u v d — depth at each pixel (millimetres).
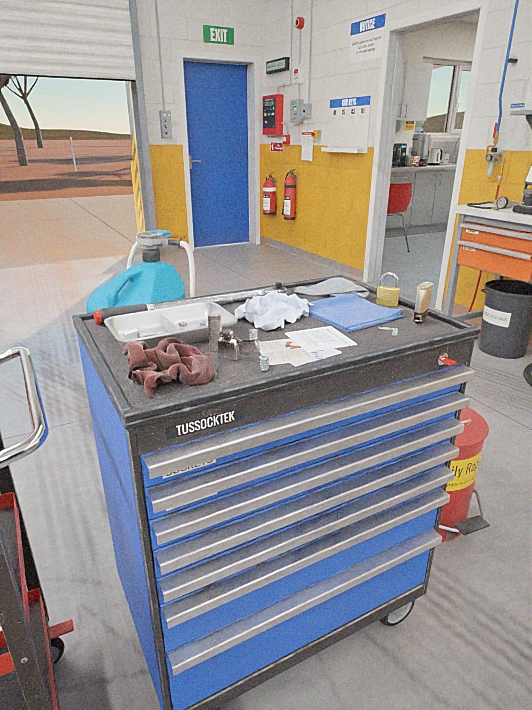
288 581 1012
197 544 829
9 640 758
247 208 6247
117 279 2521
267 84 5553
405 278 4808
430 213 6769
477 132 3331
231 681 1045
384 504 1022
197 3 4995
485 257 2864
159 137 5291
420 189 6528
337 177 4763
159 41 4930
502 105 3136
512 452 2166
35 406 762
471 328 991
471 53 6821
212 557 882
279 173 5697
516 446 2208
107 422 897
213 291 4410
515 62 3003
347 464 925
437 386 961
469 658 1312
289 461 841
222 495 841
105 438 980
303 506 913
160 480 763
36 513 1817
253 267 5213
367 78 4148
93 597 1486
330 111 4644
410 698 1219
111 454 941
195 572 855
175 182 5546
